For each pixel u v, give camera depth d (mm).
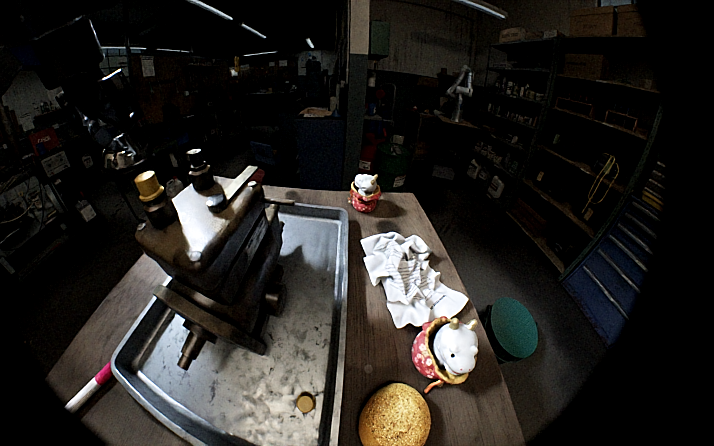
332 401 75
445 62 2216
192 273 76
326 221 340
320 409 74
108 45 1466
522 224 1027
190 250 85
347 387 94
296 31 5041
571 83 585
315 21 4594
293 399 83
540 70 800
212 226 107
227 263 102
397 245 229
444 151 2382
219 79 3420
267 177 2253
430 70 2313
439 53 2177
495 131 1597
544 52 855
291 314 174
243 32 5133
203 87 2891
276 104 5146
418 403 57
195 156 138
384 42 1149
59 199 587
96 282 547
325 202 399
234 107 3255
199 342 88
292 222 336
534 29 899
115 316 98
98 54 82
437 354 89
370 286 210
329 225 330
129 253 895
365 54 1177
